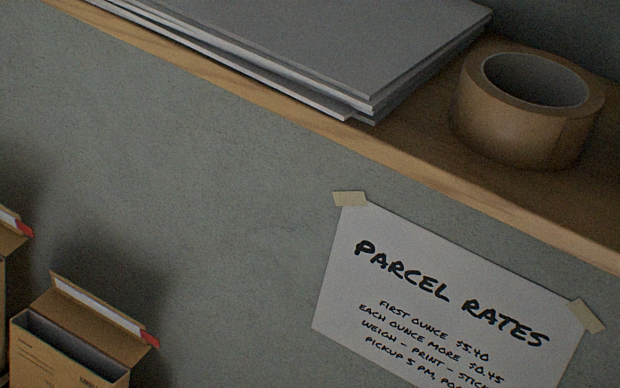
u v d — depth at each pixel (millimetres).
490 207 685
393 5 840
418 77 774
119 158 1234
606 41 841
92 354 1215
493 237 994
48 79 1235
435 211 1017
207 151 1148
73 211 1332
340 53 754
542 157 705
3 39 1245
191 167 1174
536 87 768
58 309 1242
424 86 784
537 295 997
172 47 771
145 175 1223
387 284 1095
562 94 756
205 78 768
